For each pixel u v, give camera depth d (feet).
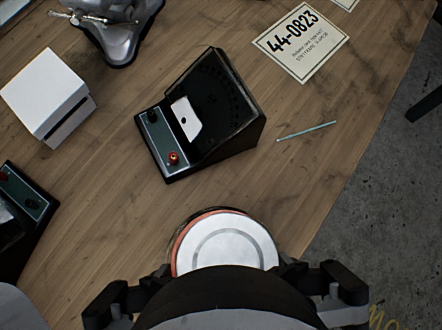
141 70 1.417
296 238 1.286
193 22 1.532
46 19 1.443
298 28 1.600
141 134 1.297
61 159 1.252
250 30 1.559
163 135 1.273
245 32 1.551
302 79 1.505
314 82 1.515
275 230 1.285
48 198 1.137
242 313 0.217
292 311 0.244
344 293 0.439
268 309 0.232
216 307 0.229
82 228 1.186
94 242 1.178
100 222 1.204
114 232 1.201
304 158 1.392
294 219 1.308
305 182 1.361
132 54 1.414
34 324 0.205
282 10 1.631
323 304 0.449
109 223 1.208
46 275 1.110
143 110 1.361
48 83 1.114
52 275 1.114
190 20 1.533
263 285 0.296
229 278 0.305
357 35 1.655
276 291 0.288
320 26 1.627
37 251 1.131
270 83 1.480
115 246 1.186
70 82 1.127
